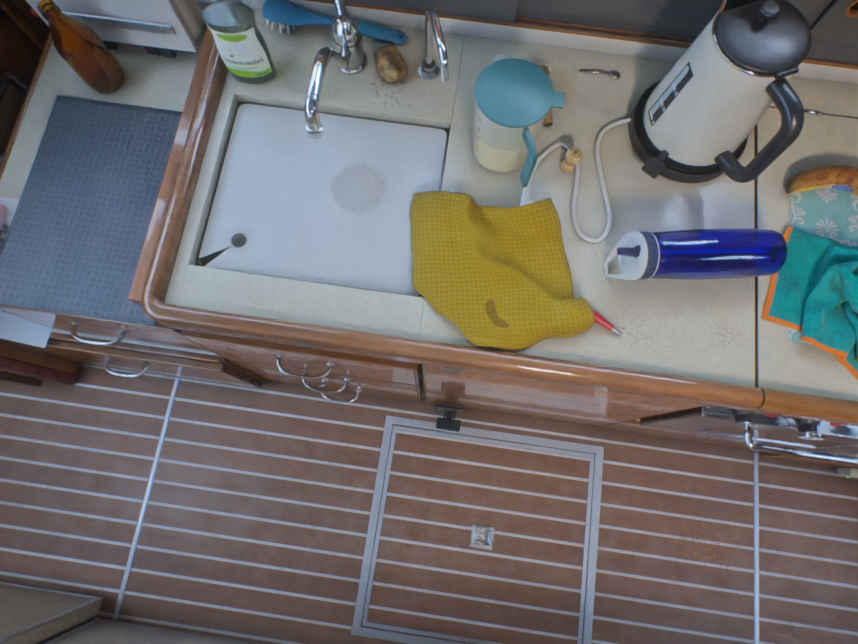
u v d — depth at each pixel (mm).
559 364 772
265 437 1545
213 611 1435
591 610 1440
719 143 785
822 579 1464
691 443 1549
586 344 800
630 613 1440
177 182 837
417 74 911
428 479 1521
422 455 1537
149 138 1042
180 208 830
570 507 1505
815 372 792
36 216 1001
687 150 810
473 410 1568
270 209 866
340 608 1438
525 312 781
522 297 792
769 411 784
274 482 1515
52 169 1024
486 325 795
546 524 1494
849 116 899
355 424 1556
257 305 811
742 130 766
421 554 1473
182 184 836
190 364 1246
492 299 809
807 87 910
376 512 1496
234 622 1429
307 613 1435
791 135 679
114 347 1237
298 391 1578
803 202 857
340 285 836
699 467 1533
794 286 816
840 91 908
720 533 1491
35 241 989
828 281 791
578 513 1502
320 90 729
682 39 889
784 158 877
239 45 818
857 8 913
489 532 1503
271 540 1478
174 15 960
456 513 1499
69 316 1020
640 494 1514
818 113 895
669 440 1551
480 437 1569
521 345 792
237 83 904
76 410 1560
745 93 696
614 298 817
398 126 904
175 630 1414
